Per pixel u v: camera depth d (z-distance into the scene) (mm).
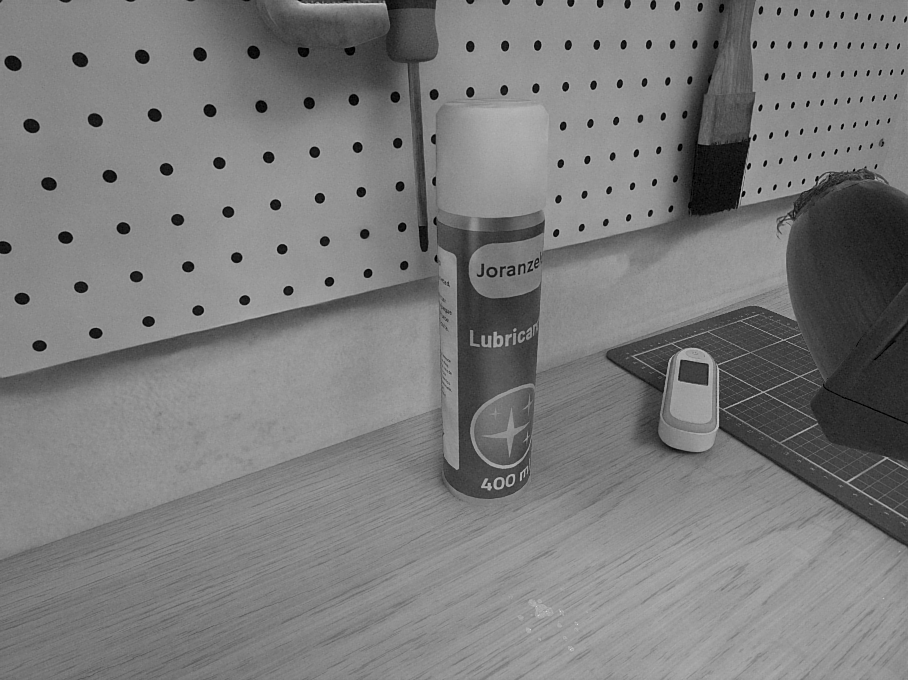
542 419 455
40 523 342
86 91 256
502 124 269
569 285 503
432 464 409
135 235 289
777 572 321
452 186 289
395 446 427
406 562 332
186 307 317
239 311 333
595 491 383
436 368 460
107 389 334
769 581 316
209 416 374
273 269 334
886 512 356
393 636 291
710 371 464
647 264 547
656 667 274
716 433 408
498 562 332
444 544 344
